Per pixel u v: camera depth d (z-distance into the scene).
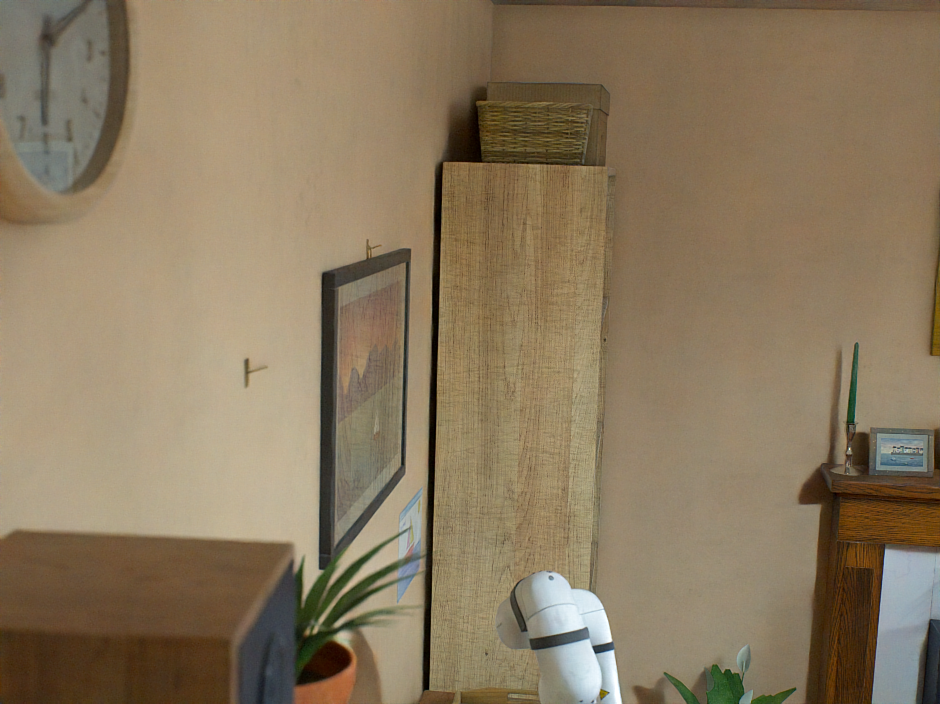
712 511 3.471
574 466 2.554
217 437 1.256
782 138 3.298
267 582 0.719
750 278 3.363
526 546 2.593
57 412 0.899
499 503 2.587
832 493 3.419
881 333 3.338
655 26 3.300
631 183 3.369
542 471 2.565
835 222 3.312
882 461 3.271
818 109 3.275
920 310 3.315
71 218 0.840
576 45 3.334
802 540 3.449
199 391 1.196
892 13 3.215
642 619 3.544
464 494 2.595
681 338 3.412
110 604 0.674
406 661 2.465
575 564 2.585
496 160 2.570
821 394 3.383
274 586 0.734
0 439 0.818
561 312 2.511
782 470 3.428
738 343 3.393
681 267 3.384
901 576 3.405
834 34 3.242
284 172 1.447
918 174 3.265
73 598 0.682
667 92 3.321
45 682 0.640
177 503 1.152
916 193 3.273
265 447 1.426
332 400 1.666
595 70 3.337
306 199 1.549
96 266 0.953
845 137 3.276
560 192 2.476
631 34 3.311
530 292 2.514
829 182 3.299
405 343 2.192
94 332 0.955
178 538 0.797
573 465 2.554
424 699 2.547
